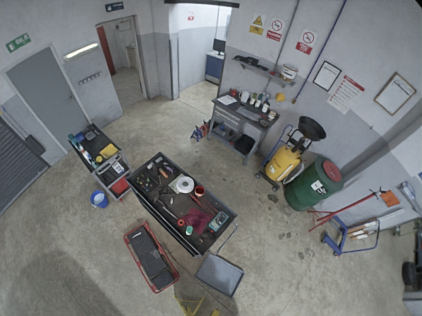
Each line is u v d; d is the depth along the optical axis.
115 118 3.288
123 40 3.698
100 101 2.702
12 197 2.365
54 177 2.654
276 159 2.062
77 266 1.967
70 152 2.923
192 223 1.365
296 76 1.408
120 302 1.782
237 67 1.904
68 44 1.504
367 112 0.987
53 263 1.960
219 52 3.173
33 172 2.523
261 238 2.141
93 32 1.611
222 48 3.047
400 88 0.534
